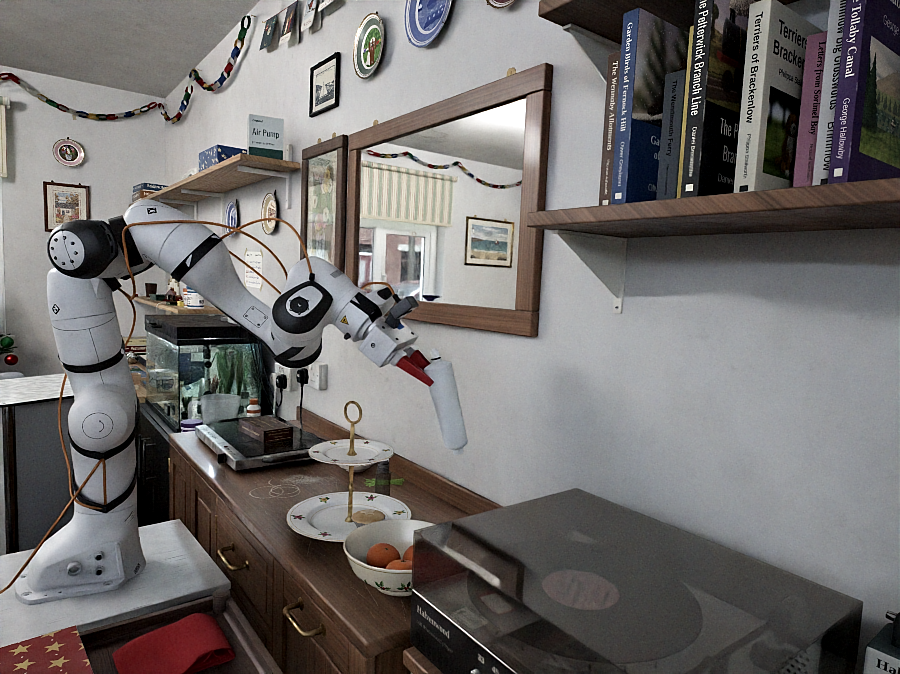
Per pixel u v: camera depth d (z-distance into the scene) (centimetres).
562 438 112.4
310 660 99.8
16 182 338.3
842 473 74.6
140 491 249.4
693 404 90.7
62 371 361.0
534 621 70.0
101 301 112.9
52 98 344.3
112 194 367.3
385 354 105.1
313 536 108.7
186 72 327.4
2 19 266.5
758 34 65.1
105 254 103.5
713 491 88.4
